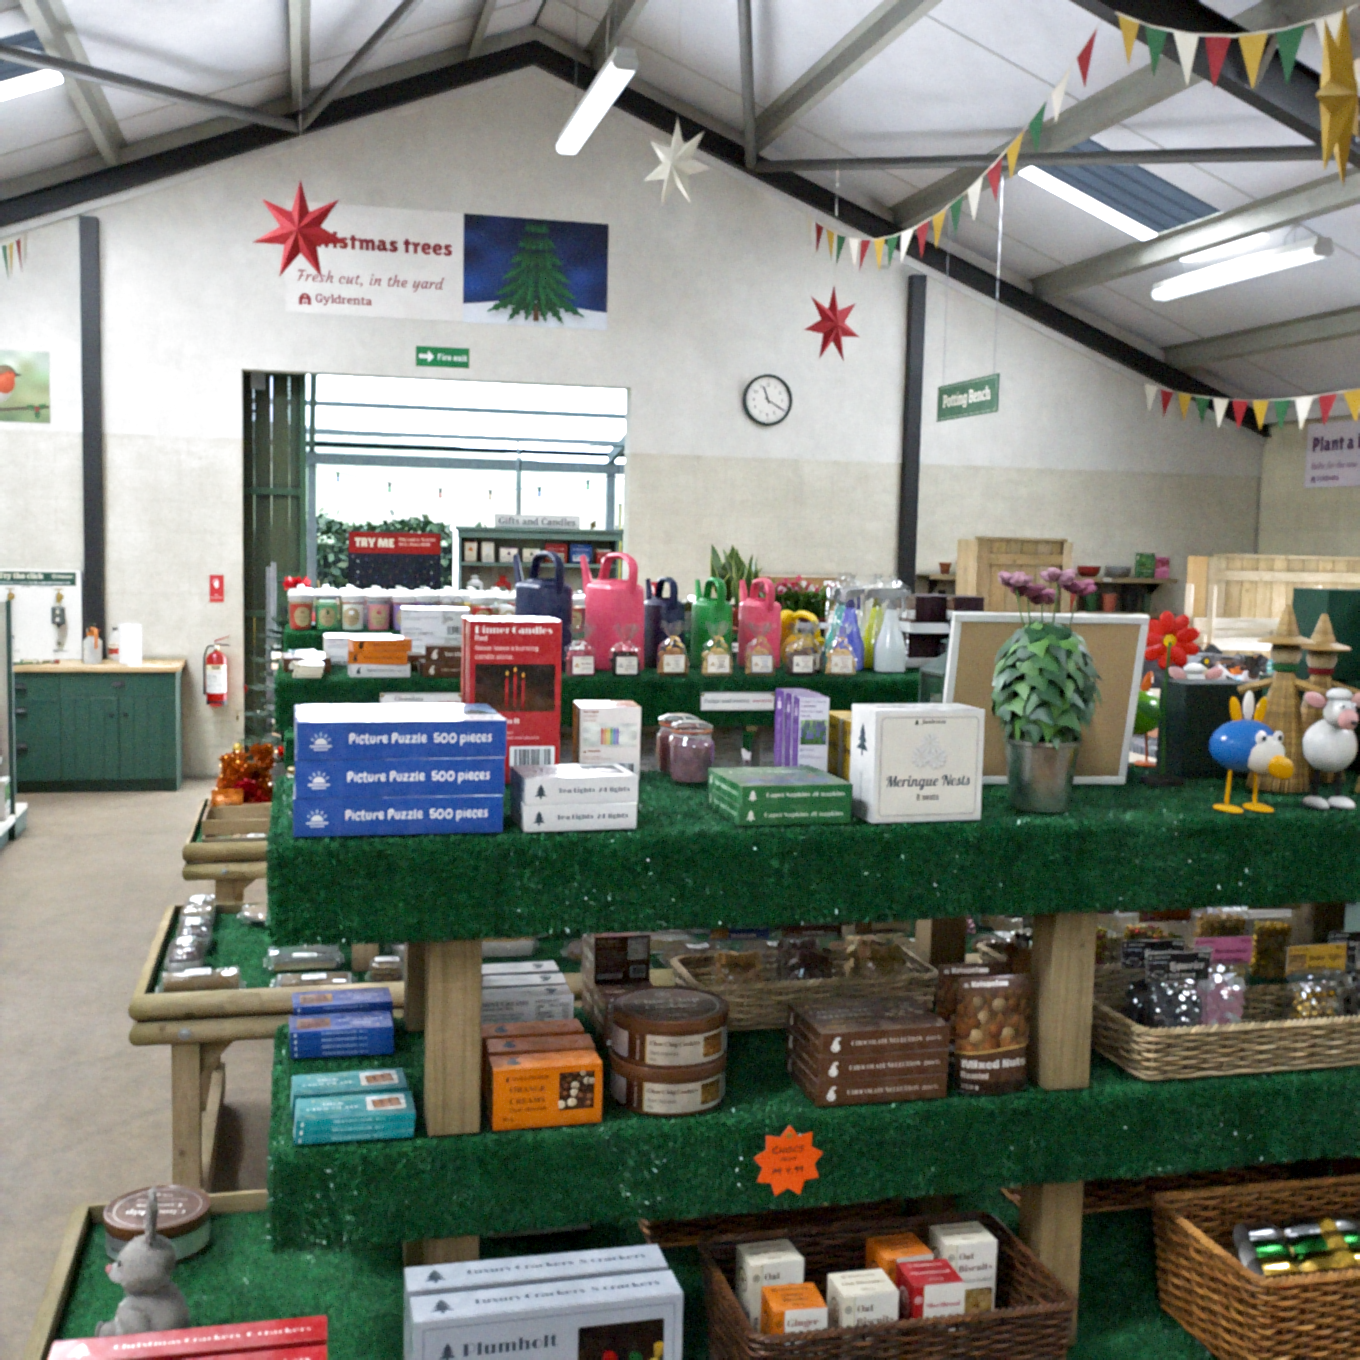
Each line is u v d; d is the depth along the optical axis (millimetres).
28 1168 4262
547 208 11251
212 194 10672
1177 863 2211
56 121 9457
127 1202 2530
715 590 6634
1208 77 7371
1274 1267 2248
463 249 11126
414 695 4060
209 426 10818
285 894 1901
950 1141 2166
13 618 10531
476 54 10849
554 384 11458
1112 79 8547
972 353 12187
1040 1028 2233
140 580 10806
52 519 10623
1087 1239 2629
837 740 2528
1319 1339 2165
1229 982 2395
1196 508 12818
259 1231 2588
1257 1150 2296
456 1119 2001
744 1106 2139
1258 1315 2140
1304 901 2271
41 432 10551
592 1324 1876
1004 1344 2026
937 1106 2157
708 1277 2150
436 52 10919
